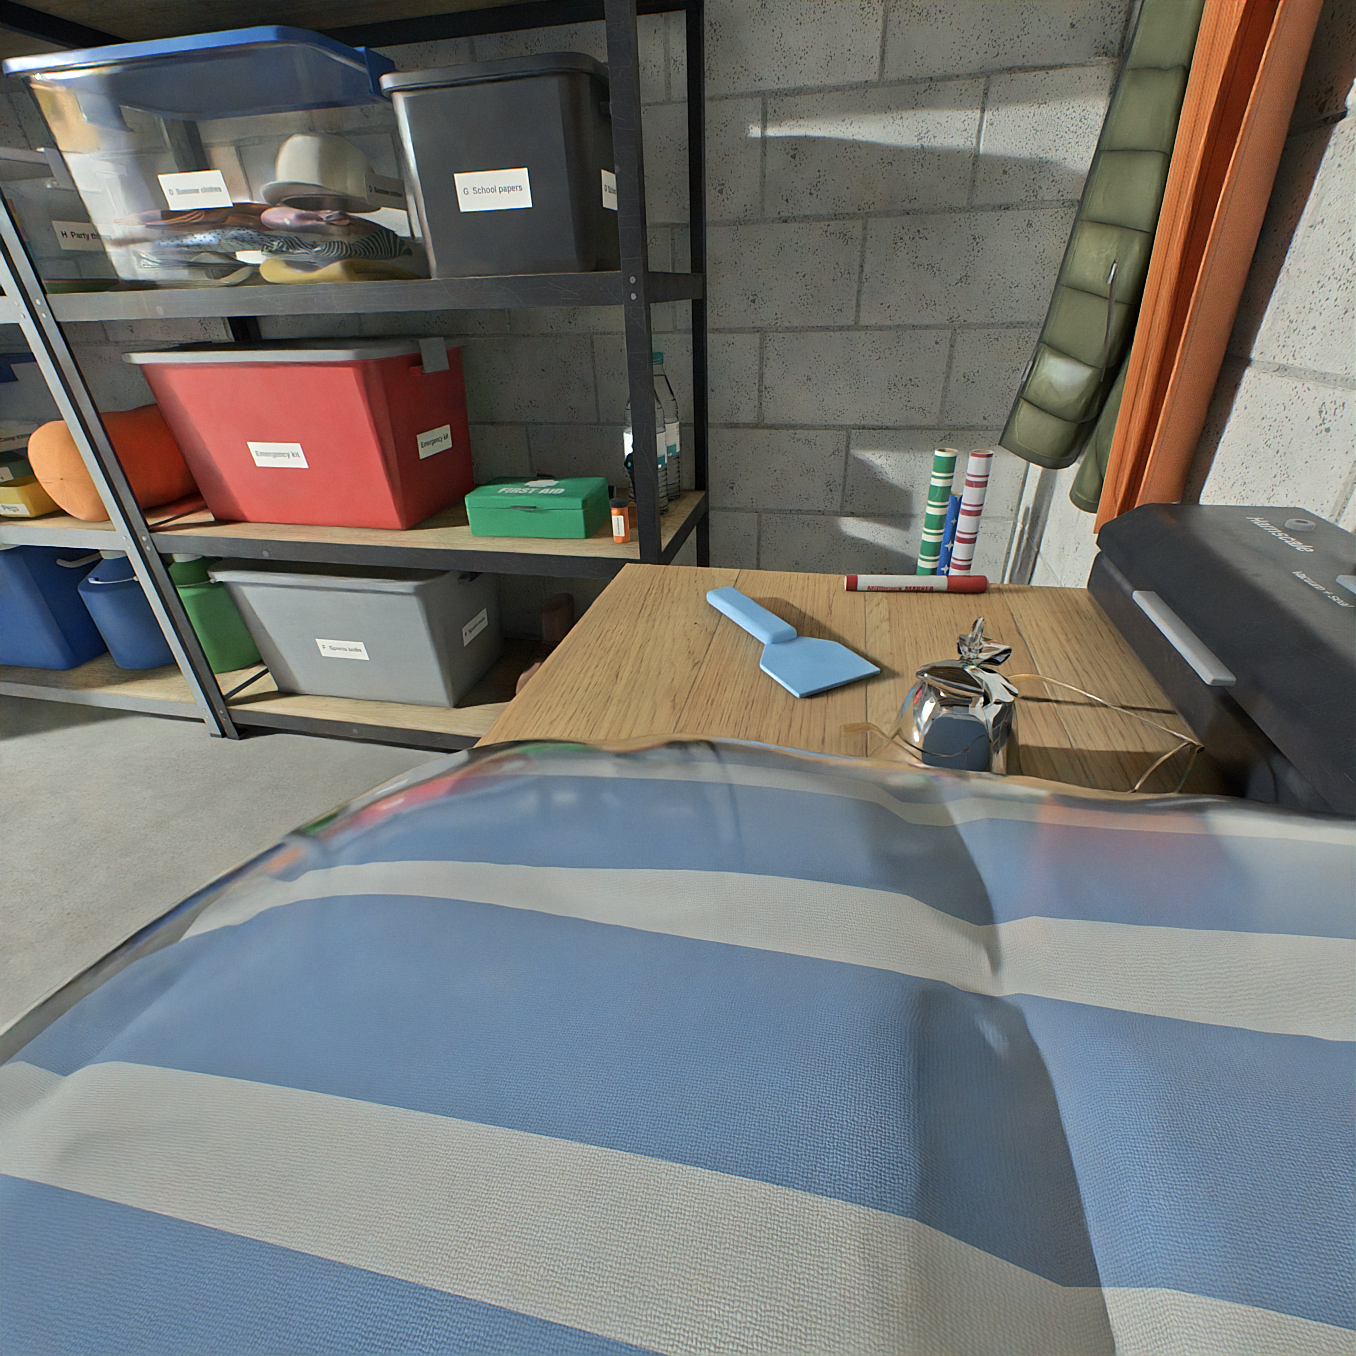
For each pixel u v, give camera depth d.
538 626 1.991
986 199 1.276
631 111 0.919
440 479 1.532
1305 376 0.614
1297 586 0.388
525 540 1.365
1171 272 0.680
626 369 1.575
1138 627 0.473
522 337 1.595
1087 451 0.959
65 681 1.863
